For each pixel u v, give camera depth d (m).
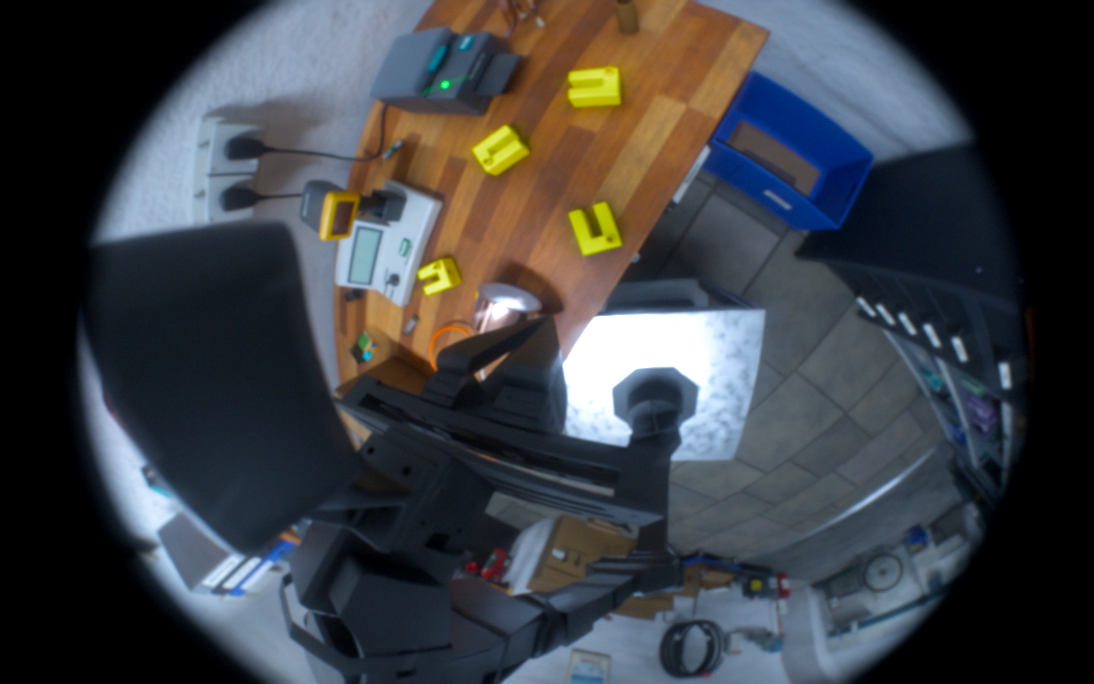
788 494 1.331
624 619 1.444
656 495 0.065
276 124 0.191
